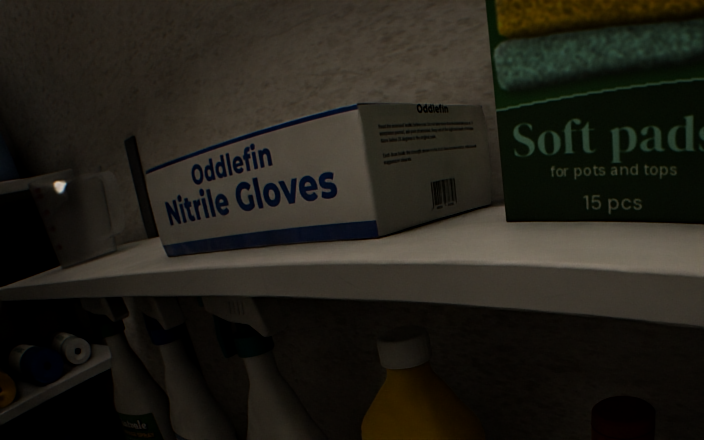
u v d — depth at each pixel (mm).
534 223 242
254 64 400
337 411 589
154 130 508
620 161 215
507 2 194
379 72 355
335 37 354
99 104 536
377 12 328
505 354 437
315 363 565
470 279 180
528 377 438
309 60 375
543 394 439
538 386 438
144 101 492
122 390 608
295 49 374
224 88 430
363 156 224
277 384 447
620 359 389
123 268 334
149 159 538
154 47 443
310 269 215
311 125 226
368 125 220
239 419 716
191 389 523
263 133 240
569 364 412
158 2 409
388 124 231
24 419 846
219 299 407
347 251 223
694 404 378
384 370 517
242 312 401
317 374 573
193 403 524
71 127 594
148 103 491
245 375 651
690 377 369
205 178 274
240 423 720
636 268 151
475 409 485
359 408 566
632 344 378
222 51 407
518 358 433
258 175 255
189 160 273
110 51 478
